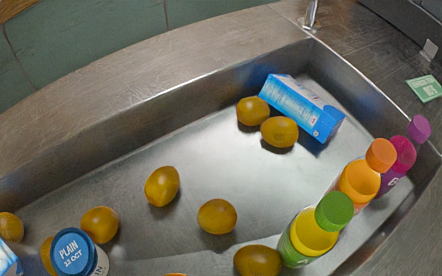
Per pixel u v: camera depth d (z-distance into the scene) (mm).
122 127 406
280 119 440
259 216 391
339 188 310
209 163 447
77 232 300
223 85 469
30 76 1143
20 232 332
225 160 451
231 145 469
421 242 251
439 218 266
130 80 427
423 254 241
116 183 424
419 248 247
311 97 444
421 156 372
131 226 380
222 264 348
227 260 351
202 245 365
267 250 319
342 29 537
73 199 402
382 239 271
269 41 491
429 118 378
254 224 384
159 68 443
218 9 1562
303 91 452
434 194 290
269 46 480
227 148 465
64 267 269
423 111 388
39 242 349
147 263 346
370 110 455
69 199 402
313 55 535
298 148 464
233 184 424
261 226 382
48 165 362
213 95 474
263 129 450
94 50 1302
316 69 547
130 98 401
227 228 336
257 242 367
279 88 458
